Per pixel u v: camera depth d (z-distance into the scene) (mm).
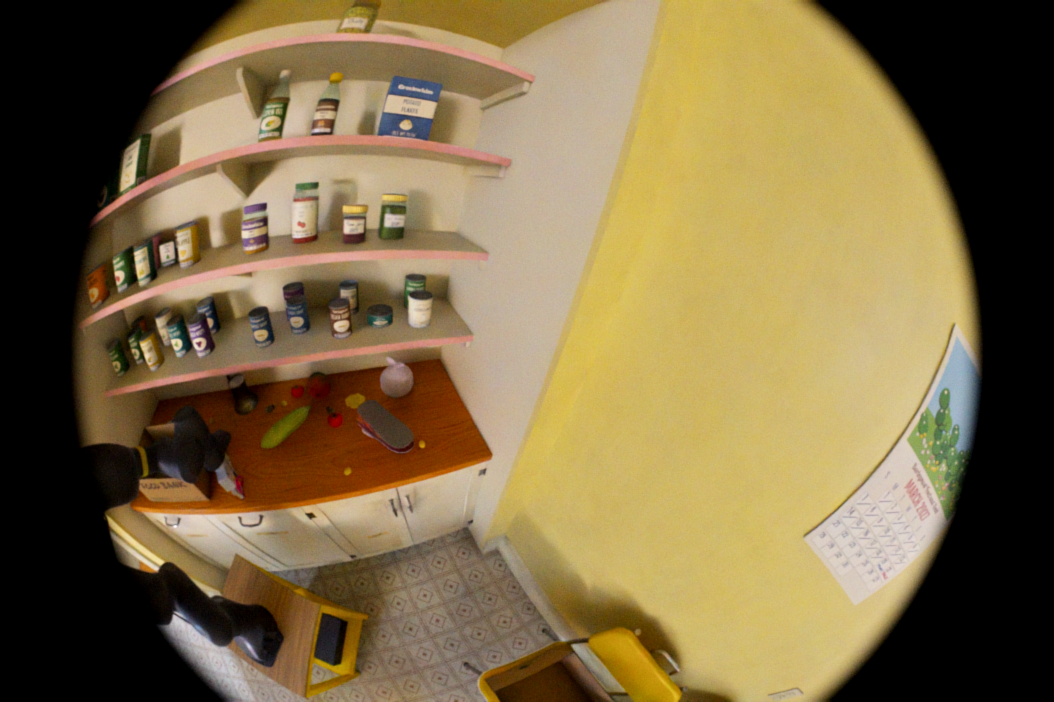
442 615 864
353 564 923
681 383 438
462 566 1131
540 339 578
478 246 772
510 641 815
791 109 138
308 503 512
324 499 540
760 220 270
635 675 335
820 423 221
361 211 513
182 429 215
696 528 404
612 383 576
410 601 876
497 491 886
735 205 297
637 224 428
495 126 617
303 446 631
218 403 553
